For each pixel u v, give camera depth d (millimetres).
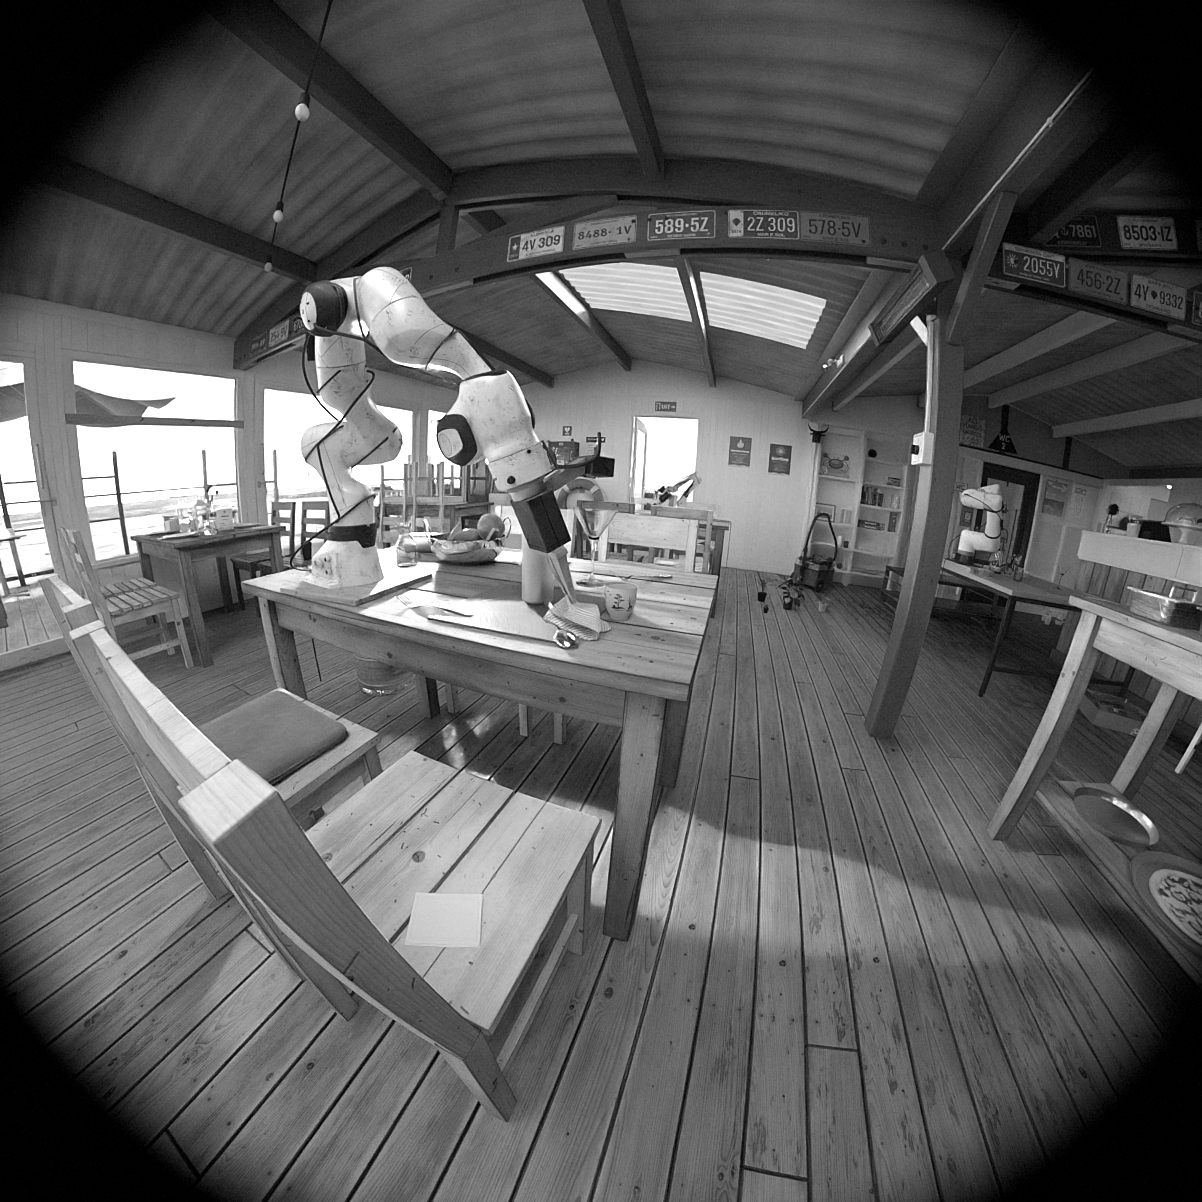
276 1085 353
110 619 1253
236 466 2699
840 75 647
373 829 555
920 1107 354
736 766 1467
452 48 751
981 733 1565
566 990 649
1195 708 1149
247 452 2740
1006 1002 476
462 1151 334
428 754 1420
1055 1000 440
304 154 1116
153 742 202
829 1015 557
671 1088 455
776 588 4487
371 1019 514
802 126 892
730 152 1124
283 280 1954
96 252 1011
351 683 1854
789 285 2109
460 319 3359
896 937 704
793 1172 305
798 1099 412
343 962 146
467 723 1656
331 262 1855
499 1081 346
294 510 2755
